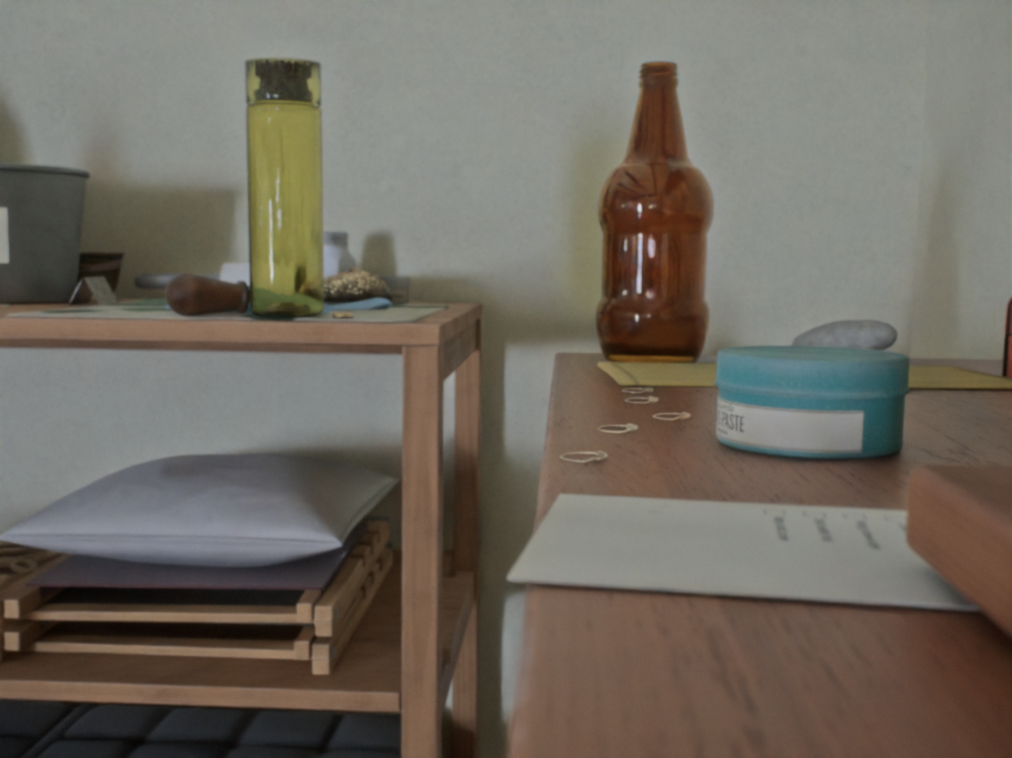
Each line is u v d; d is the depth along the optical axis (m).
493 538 1.643
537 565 0.296
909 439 0.527
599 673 0.224
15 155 1.621
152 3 1.587
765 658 0.234
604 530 0.336
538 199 1.587
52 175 1.351
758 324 1.589
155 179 1.613
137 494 1.236
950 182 1.428
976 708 0.209
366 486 1.390
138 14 1.590
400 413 1.631
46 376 1.654
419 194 1.595
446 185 1.592
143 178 1.614
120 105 1.605
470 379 1.563
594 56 1.561
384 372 1.625
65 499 1.254
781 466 0.454
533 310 1.604
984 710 0.208
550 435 0.528
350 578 1.237
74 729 1.549
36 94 1.610
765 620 0.258
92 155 1.615
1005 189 1.249
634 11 1.552
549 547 0.315
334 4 1.573
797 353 0.507
